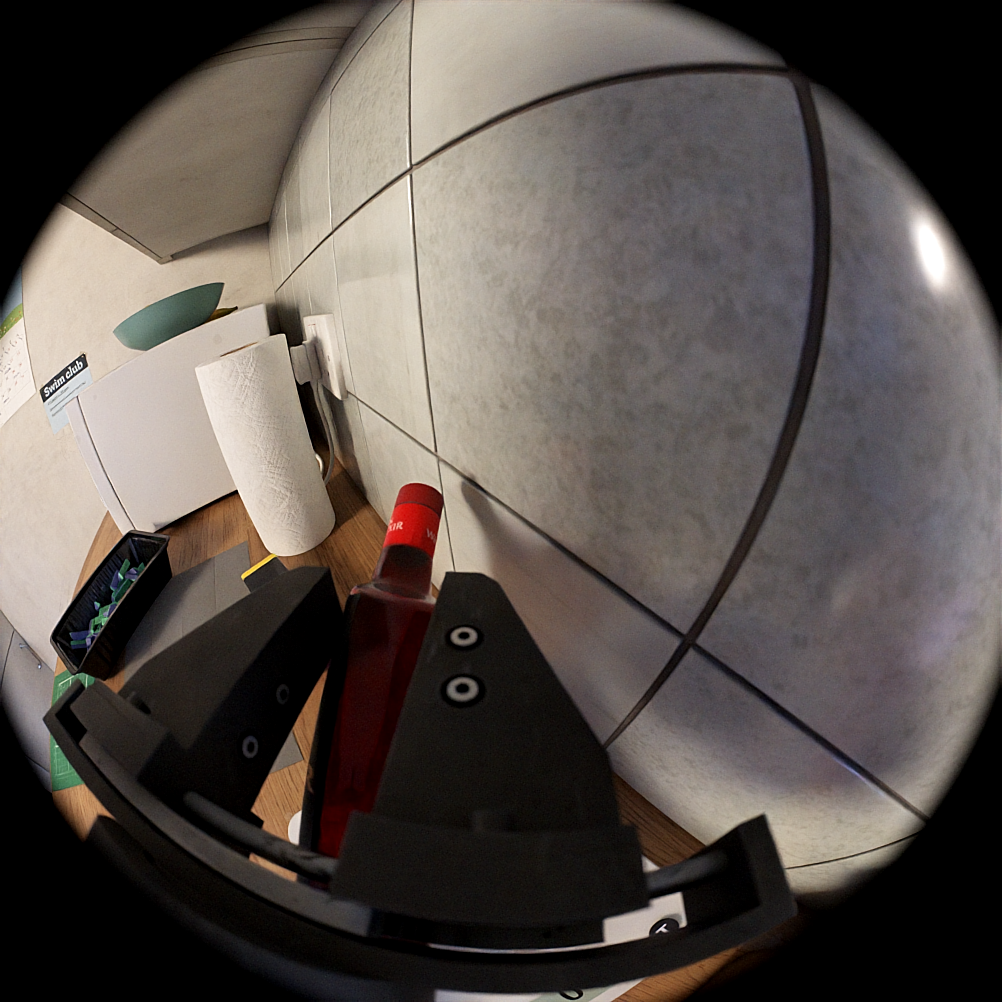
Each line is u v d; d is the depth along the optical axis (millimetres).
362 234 160
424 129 81
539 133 56
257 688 58
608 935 71
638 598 106
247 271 609
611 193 55
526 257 85
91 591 223
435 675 61
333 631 98
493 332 112
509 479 142
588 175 56
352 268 191
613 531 105
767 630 69
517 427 124
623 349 76
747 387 56
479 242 96
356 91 91
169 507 372
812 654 57
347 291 214
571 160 56
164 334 344
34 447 299
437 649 68
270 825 129
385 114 90
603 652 135
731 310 51
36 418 282
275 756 57
